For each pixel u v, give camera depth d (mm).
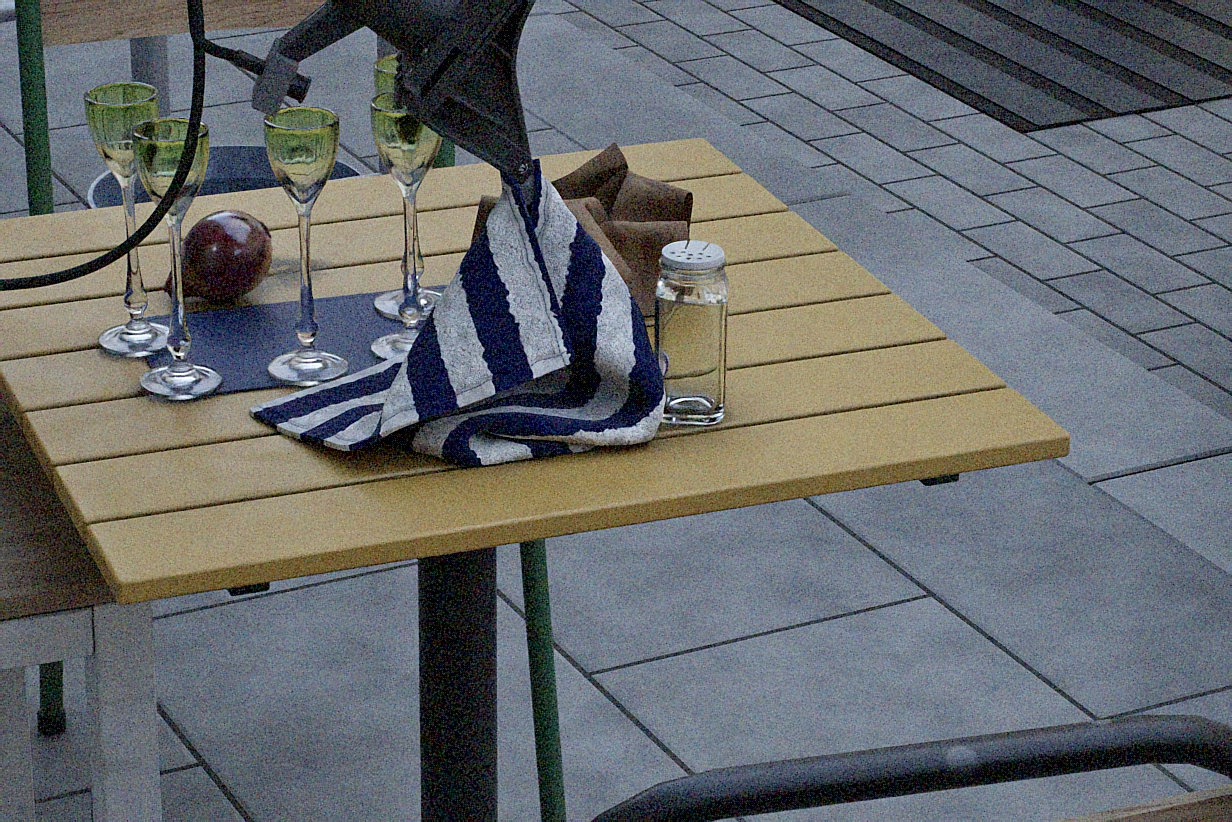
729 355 2223
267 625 3458
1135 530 3685
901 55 5218
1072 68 5158
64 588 2120
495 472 2052
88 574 2136
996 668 3390
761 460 2072
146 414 2126
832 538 3659
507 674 3367
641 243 2271
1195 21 5397
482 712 2360
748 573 3579
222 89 5034
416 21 1996
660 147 2598
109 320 2267
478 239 2063
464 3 1989
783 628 3465
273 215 2453
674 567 3590
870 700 3326
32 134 2981
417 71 1999
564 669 3378
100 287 2321
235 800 3137
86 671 2182
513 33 2014
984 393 2170
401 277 2344
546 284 2049
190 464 2058
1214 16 5411
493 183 2520
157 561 1936
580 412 2107
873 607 3510
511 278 2049
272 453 2074
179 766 3193
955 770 1500
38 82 2971
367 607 3498
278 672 3366
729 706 3312
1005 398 2163
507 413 2062
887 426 2121
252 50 5208
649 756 3220
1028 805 3144
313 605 3500
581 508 2007
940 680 3366
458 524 1985
